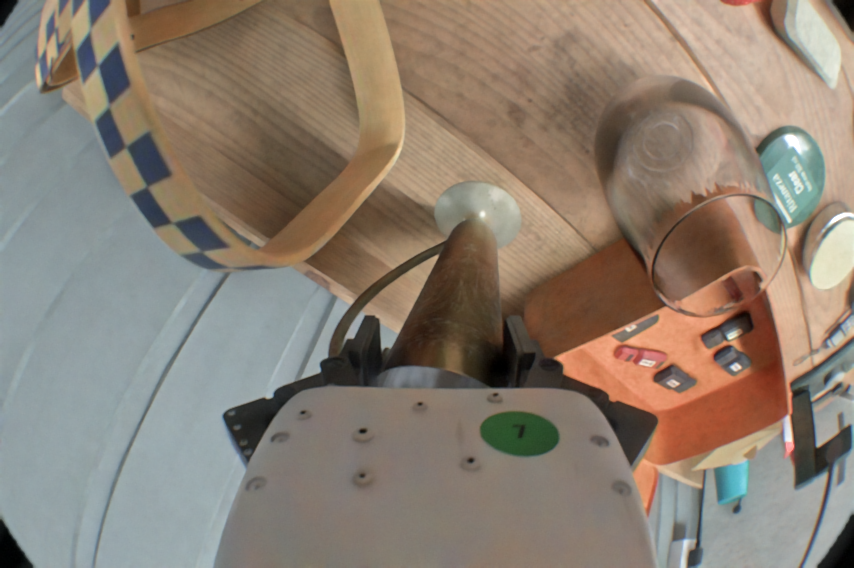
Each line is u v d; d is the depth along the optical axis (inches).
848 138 4.78
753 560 12.33
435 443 3.46
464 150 9.67
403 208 11.48
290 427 3.76
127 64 2.20
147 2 5.22
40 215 6.98
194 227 3.41
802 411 11.78
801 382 12.20
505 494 2.76
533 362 5.87
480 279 8.30
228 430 4.49
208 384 8.84
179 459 7.36
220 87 9.47
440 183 10.57
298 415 3.91
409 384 8.45
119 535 5.10
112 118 2.59
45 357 6.06
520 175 9.81
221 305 10.10
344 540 2.30
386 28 7.16
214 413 8.56
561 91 7.91
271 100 9.60
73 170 8.47
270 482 2.92
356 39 7.38
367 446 3.42
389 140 7.82
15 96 6.34
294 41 8.21
